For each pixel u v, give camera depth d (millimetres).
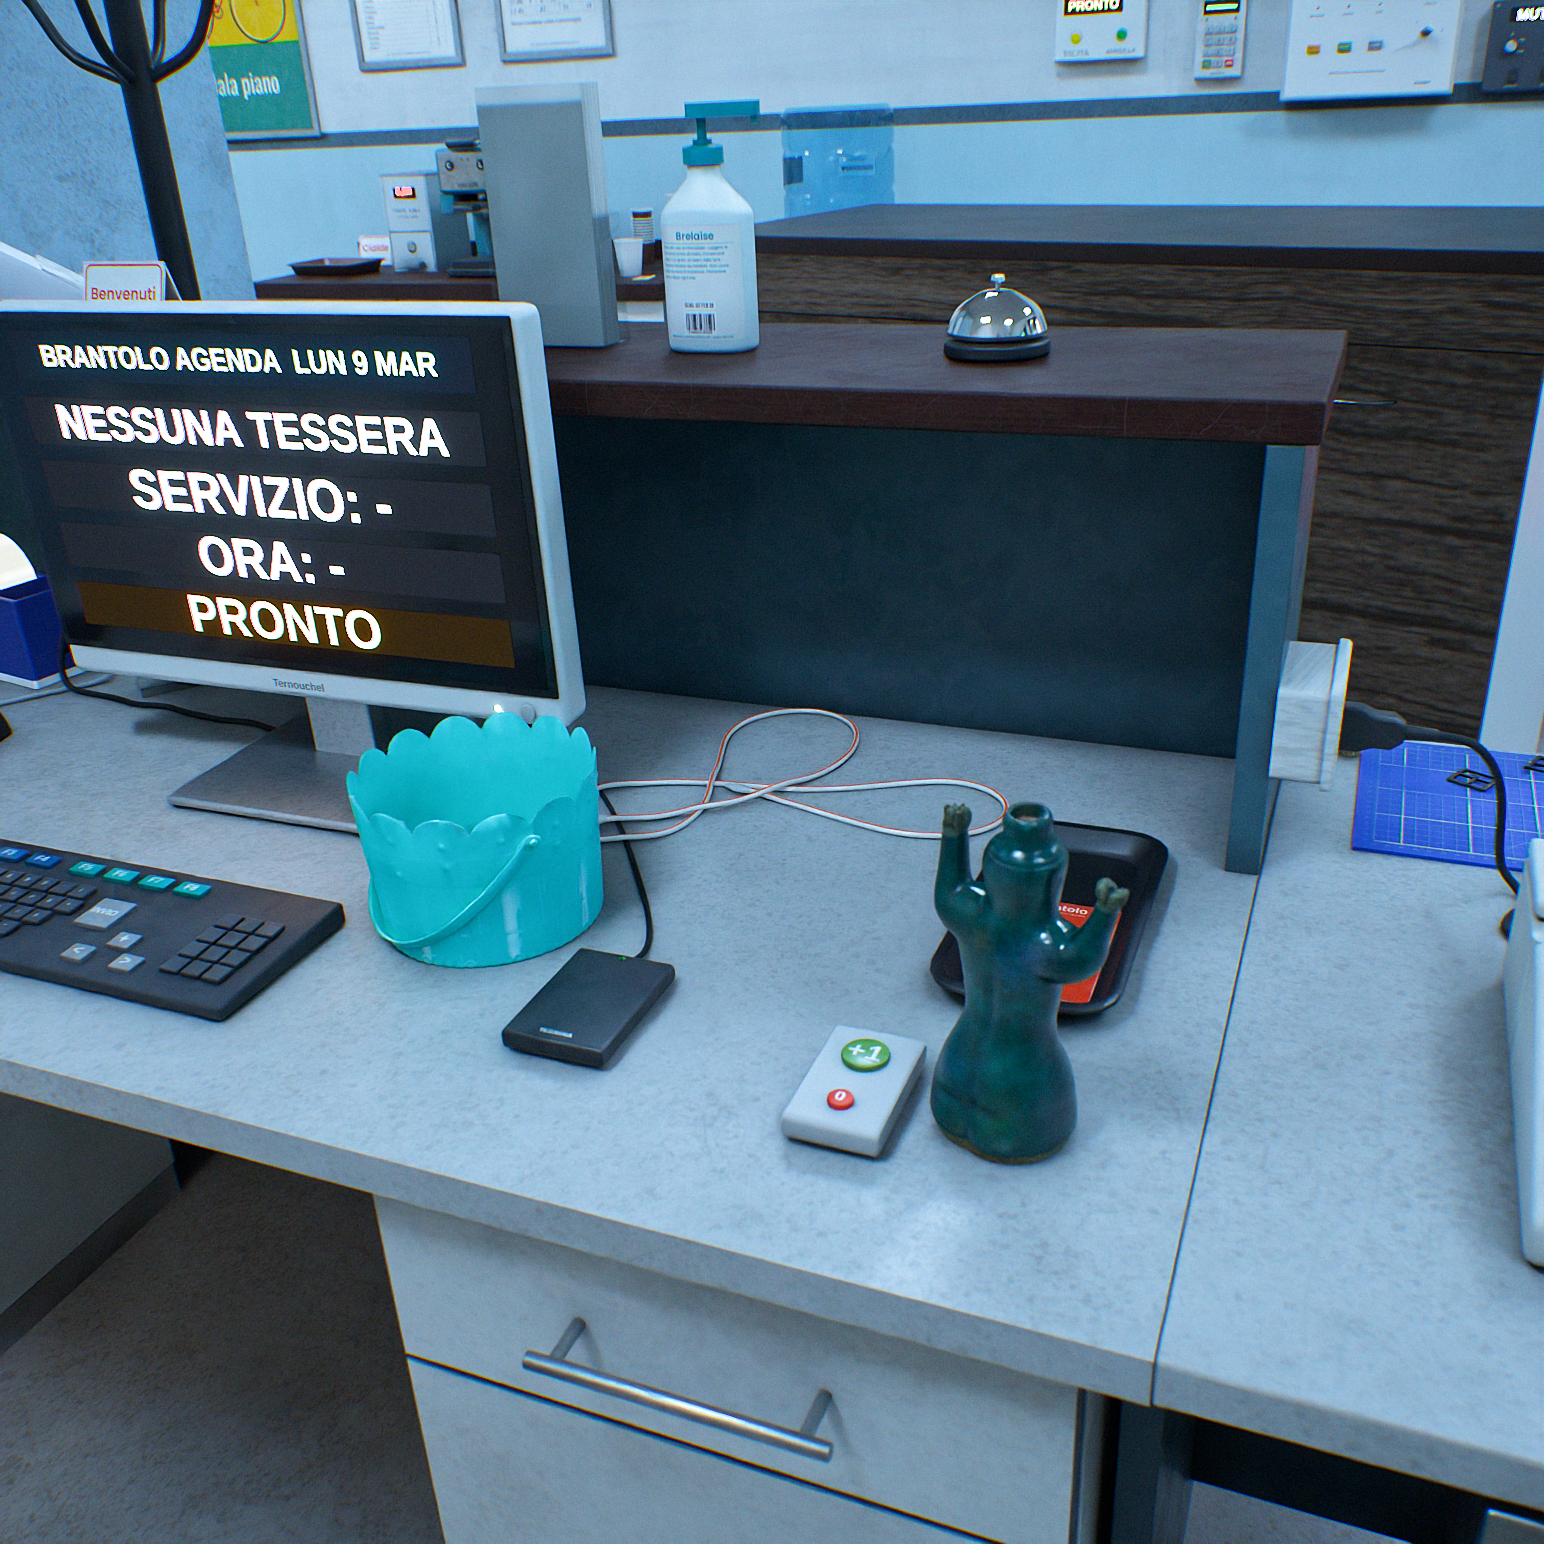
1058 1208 803
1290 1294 740
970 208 2889
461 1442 996
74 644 1383
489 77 3867
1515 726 2445
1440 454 2048
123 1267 1836
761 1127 878
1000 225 2540
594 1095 913
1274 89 3196
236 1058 967
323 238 4263
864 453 1327
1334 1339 713
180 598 1306
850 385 1090
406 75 3954
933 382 1086
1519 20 2953
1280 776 1074
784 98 3601
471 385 1102
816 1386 835
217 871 1206
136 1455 1577
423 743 1150
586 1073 934
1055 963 778
